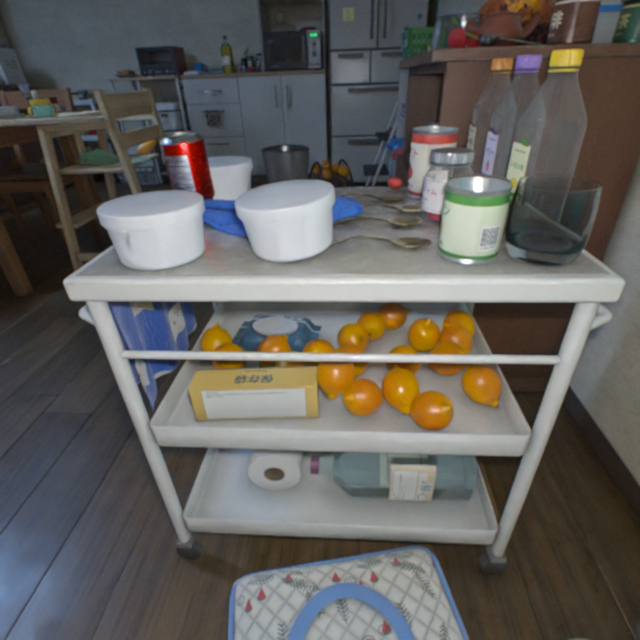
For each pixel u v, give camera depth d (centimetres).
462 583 72.6
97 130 189.3
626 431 86.0
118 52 358.8
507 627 66.5
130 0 338.2
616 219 88.7
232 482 80.9
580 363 103.6
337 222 56.1
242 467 84.0
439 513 73.7
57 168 163.2
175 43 352.6
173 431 58.3
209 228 58.9
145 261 45.1
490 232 42.7
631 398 84.6
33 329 154.9
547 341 106.6
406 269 44.2
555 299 42.2
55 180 162.9
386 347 80.5
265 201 44.3
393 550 67.7
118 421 110.8
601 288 41.2
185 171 59.9
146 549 79.8
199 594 72.4
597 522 81.5
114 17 345.2
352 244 51.4
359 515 73.9
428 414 57.7
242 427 63.0
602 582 71.9
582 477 90.8
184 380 70.7
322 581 62.8
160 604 71.2
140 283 44.5
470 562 75.7
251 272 44.8
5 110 175.6
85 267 47.9
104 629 68.0
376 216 61.4
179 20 343.5
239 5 335.5
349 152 323.3
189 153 58.8
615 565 74.3
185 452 100.7
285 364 67.8
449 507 74.7
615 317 90.0
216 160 69.4
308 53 314.5
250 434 57.5
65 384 125.4
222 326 89.4
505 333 106.1
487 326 105.3
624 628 65.7
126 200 47.0
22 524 85.1
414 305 90.8
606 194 86.1
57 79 373.2
